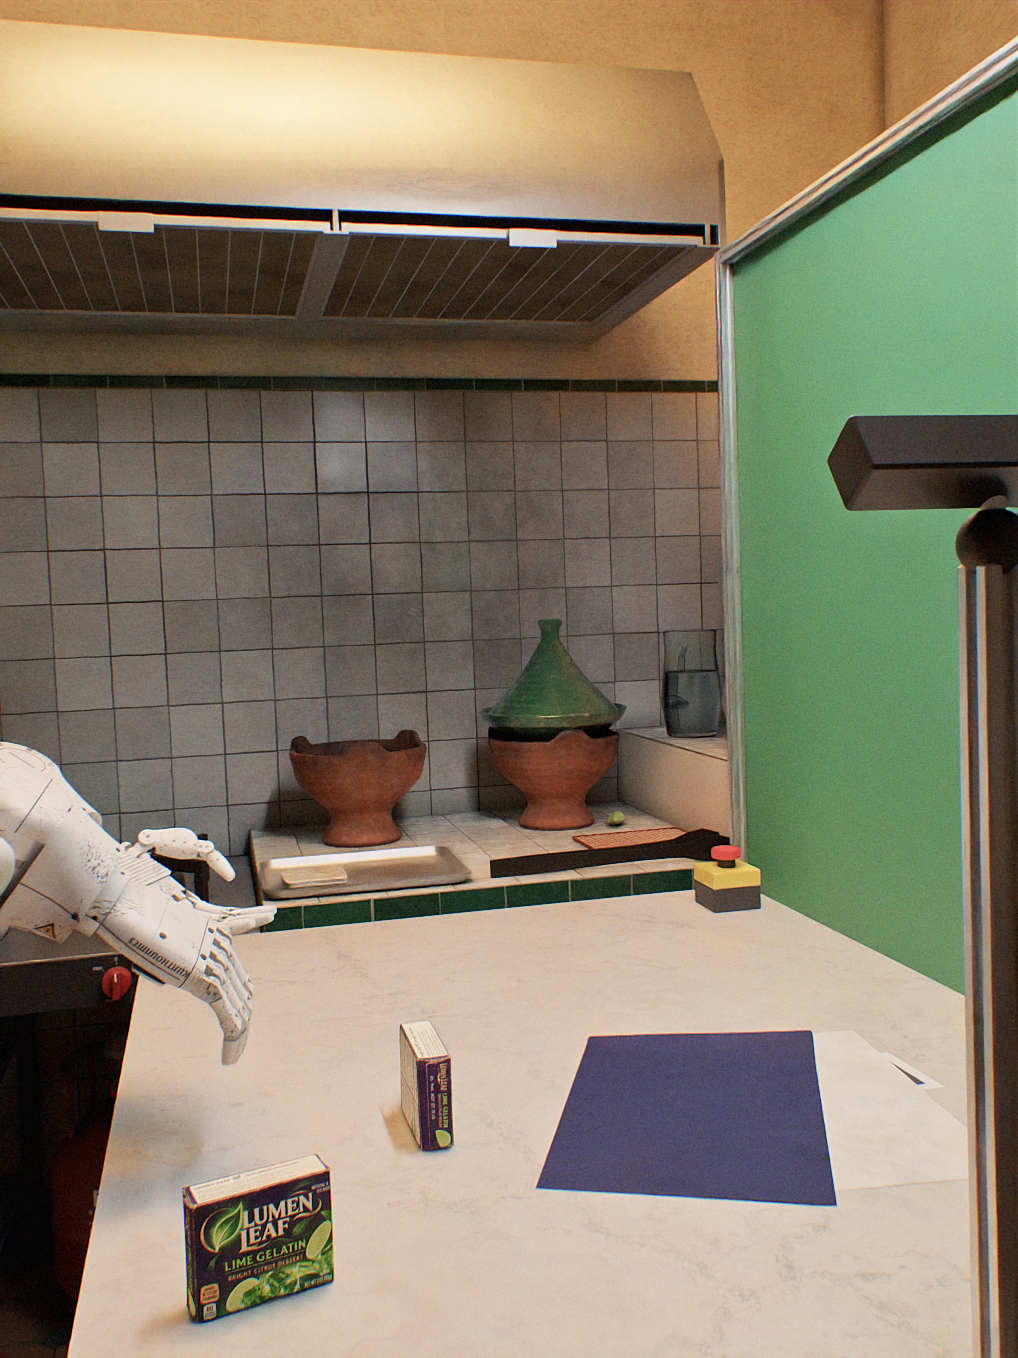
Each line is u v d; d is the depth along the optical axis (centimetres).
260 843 221.7
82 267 185.7
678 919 158.8
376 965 143.3
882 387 134.3
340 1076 109.6
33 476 224.4
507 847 209.5
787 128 257.2
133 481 228.6
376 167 172.1
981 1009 49.2
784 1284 74.2
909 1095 100.9
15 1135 229.1
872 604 138.5
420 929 158.5
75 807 89.1
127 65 170.5
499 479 245.5
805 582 153.6
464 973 138.8
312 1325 71.8
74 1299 210.4
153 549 230.1
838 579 145.6
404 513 241.2
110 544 228.2
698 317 254.4
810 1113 98.0
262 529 234.7
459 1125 98.4
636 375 251.8
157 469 229.6
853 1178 87.1
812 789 154.6
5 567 224.0
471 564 245.0
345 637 239.6
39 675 226.3
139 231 162.8
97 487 227.2
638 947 146.6
